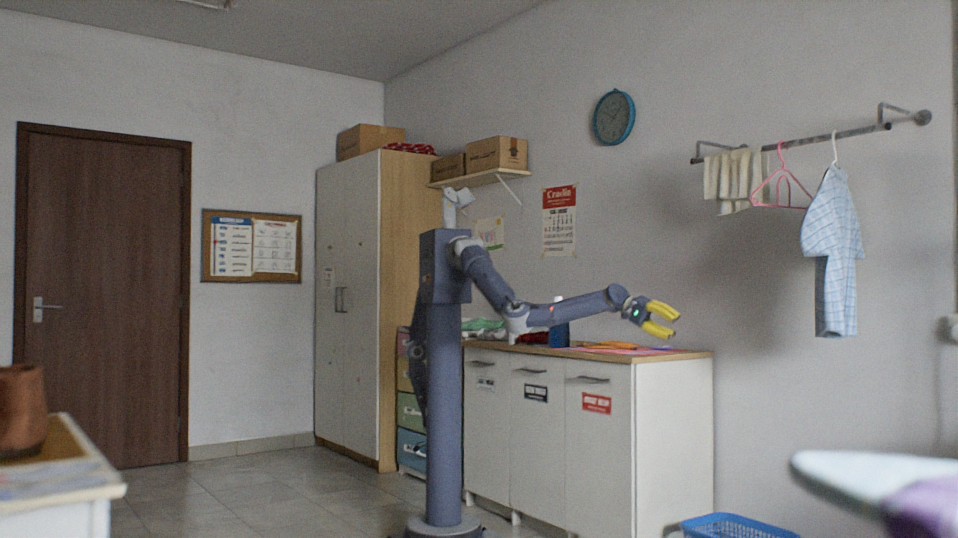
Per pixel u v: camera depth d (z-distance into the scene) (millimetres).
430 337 2987
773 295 2852
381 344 4386
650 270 3368
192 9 4138
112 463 4418
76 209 4330
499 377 3470
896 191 2480
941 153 2367
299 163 5163
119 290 4460
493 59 4411
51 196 4255
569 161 3836
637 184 3443
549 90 3979
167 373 4615
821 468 943
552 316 2448
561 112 3895
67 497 1175
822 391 2682
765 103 2894
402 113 5332
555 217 3918
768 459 2858
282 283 5056
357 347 4590
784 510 2799
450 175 4367
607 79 3617
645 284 3392
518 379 3350
